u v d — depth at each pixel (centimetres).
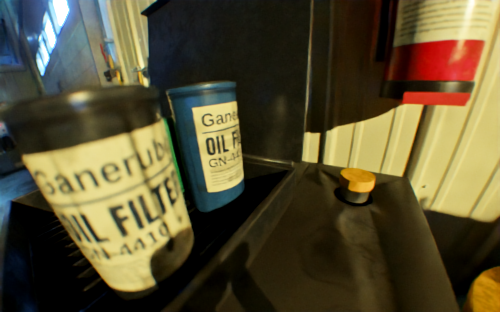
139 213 13.4
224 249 19.0
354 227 28.5
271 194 28.0
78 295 20.9
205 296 16.4
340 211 32.6
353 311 17.2
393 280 19.3
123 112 11.1
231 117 28.4
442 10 19.7
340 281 20.5
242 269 22.5
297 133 34.7
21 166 400.7
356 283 19.9
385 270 20.7
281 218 32.9
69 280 24.9
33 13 172.8
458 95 21.7
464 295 35.2
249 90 38.4
